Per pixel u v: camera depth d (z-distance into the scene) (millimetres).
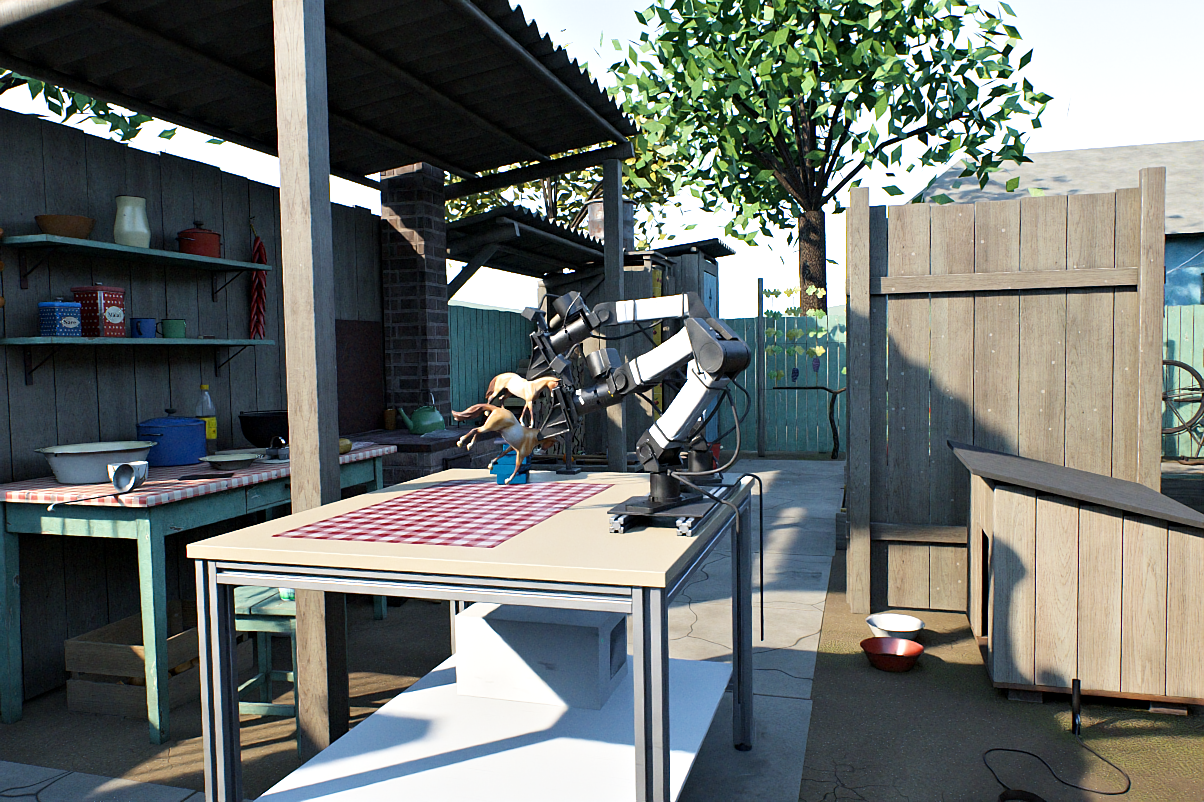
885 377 3773
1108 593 2701
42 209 2995
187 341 3334
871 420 3800
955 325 3681
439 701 2304
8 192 2876
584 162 5008
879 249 3751
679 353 1767
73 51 2974
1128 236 3480
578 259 7453
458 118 4219
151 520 2586
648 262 7584
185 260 3369
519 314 7509
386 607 3853
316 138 2223
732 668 2505
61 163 3067
